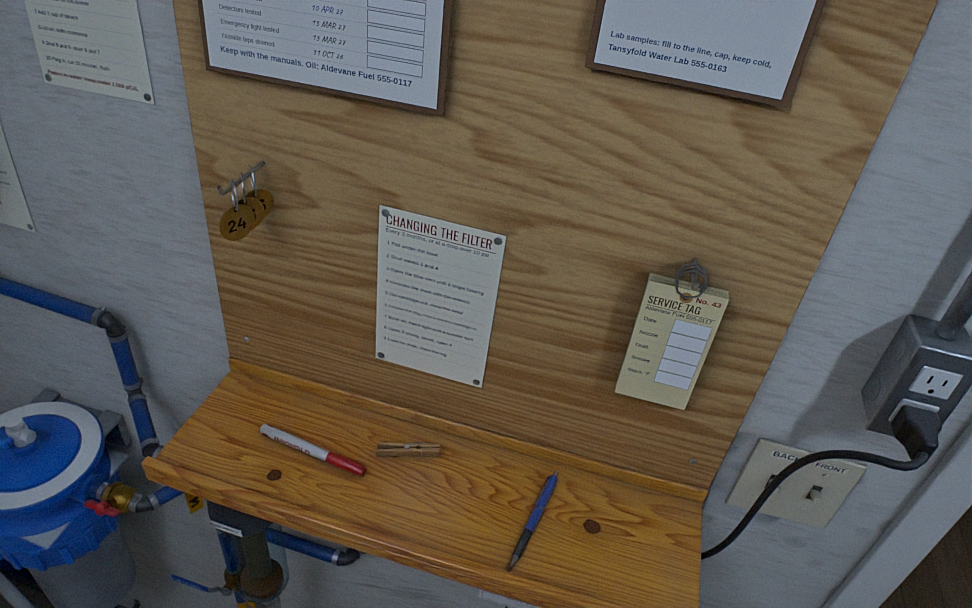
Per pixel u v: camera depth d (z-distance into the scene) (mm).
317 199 659
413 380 768
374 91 563
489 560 669
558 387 715
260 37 562
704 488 744
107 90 667
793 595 833
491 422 774
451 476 748
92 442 955
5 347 999
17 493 870
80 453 936
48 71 673
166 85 647
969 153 489
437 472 751
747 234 560
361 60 550
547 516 719
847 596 787
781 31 455
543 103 543
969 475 639
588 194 579
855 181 511
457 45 535
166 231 761
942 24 447
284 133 625
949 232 527
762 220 549
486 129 569
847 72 469
